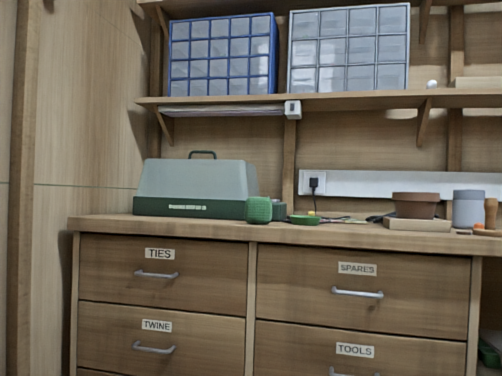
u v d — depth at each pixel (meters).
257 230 0.997
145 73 1.641
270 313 1.019
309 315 0.994
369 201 1.496
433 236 0.899
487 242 0.871
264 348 1.022
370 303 0.959
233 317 1.045
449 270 0.917
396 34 1.284
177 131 1.689
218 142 1.644
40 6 1.002
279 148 1.580
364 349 0.961
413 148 1.460
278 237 0.984
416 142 1.412
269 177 1.590
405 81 1.279
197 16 1.565
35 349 1.080
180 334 1.079
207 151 1.342
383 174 1.442
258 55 1.392
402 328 0.941
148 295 1.103
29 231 0.999
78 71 1.223
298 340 1.001
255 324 1.029
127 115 1.512
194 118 1.670
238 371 1.039
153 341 1.098
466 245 0.881
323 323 0.986
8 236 0.975
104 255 1.137
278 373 1.013
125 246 1.121
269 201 1.034
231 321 1.044
